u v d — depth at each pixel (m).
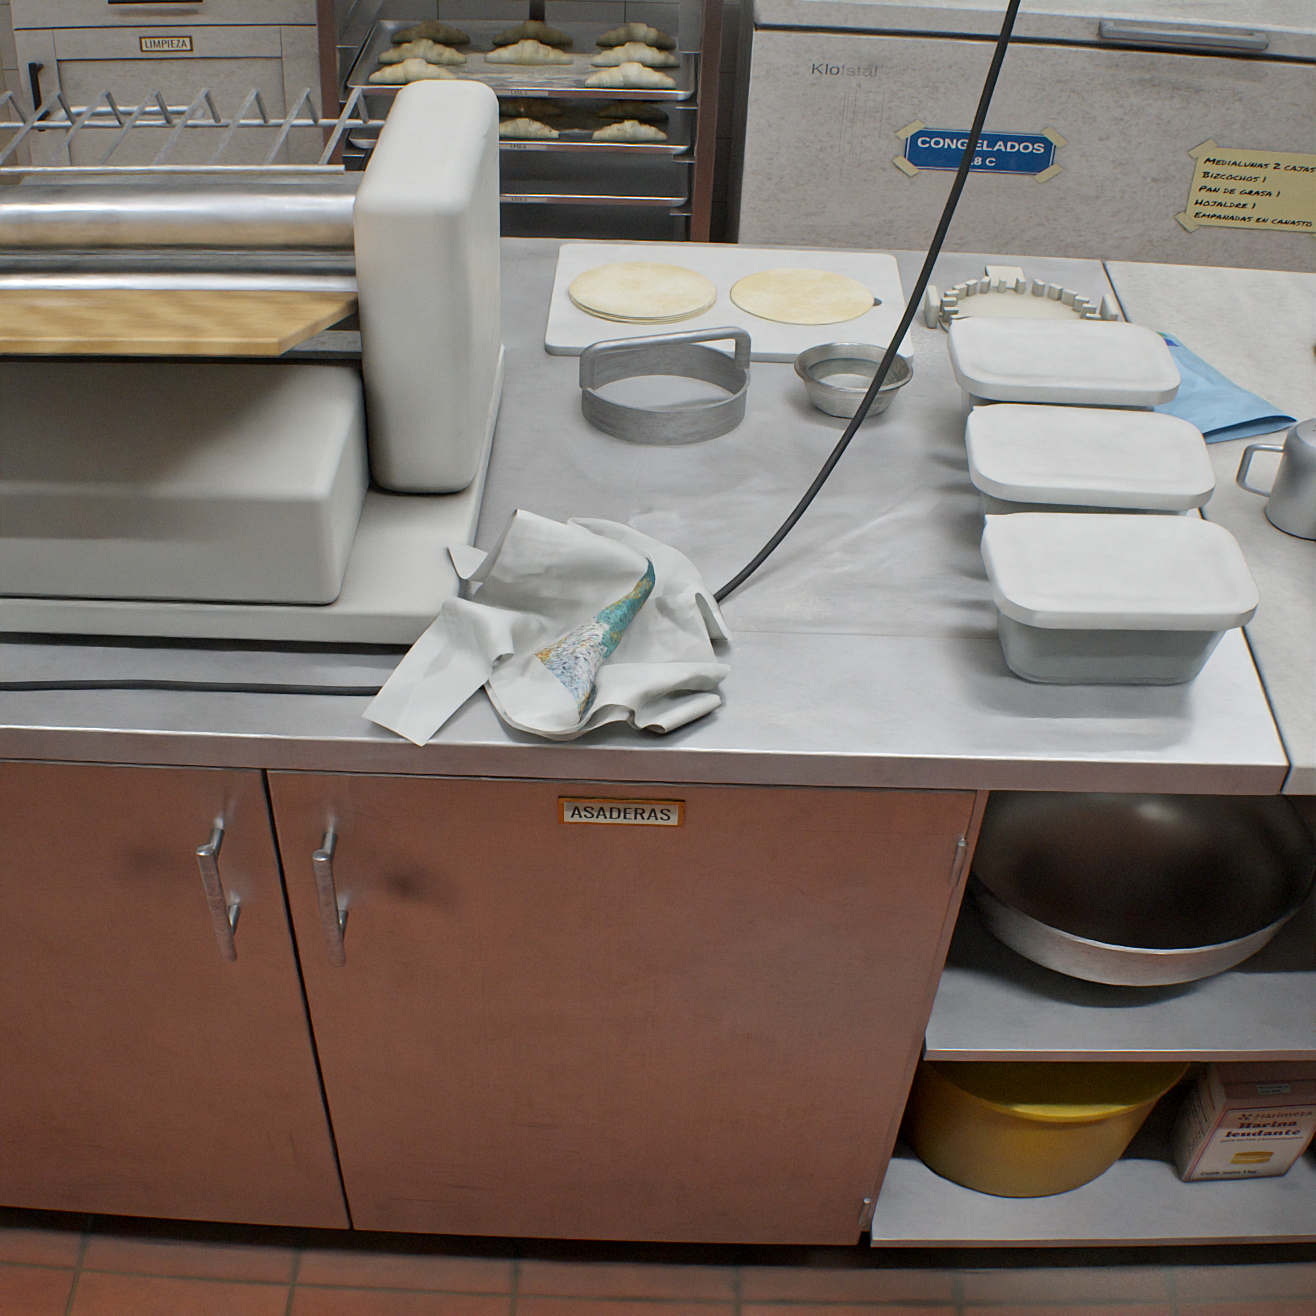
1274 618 1.373
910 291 1.773
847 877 1.361
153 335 1.041
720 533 1.441
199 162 3.046
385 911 1.401
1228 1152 1.767
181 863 1.368
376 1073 1.560
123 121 1.385
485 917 1.403
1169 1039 1.541
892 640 1.340
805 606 1.370
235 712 1.260
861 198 2.787
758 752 1.243
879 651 1.330
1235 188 2.747
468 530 1.358
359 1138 1.638
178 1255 1.837
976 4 2.558
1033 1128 1.680
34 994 1.496
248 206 1.325
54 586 1.265
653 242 1.843
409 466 1.358
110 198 1.326
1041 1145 1.704
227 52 2.892
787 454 1.533
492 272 1.418
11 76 3.349
